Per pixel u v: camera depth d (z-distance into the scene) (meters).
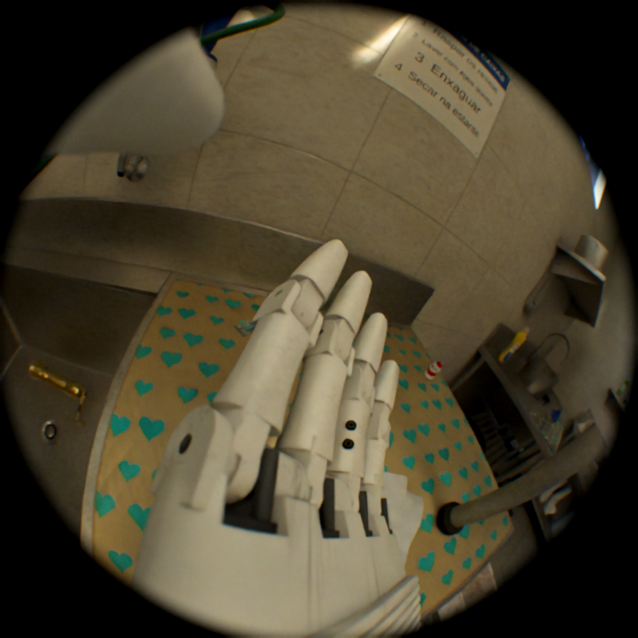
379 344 0.092
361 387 0.075
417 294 0.609
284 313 0.053
